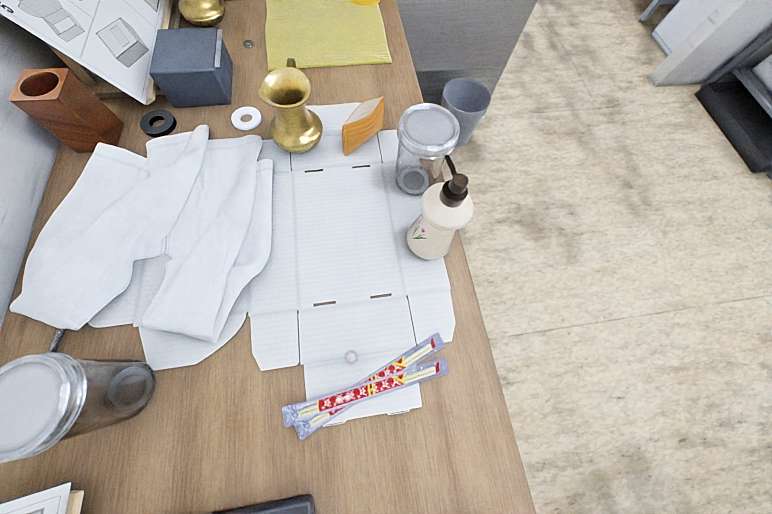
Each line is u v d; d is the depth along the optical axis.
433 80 1.572
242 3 0.701
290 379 0.401
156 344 0.406
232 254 0.425
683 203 1.587
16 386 0.269
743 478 1.117
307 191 0.511
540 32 2.086
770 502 1.092
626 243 1.476
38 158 0.497
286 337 0.418
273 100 0.464
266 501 0.350
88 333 0.410
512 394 1.187
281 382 0.399
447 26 1.323
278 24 0.674
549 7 2.206
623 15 2.215
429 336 0.429
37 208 0.485
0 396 0.266
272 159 0.532
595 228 1.500
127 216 0.434
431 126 0.410
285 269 0.456
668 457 1.131
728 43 1.695
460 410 0.397
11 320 0.411
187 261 0.418
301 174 0.523
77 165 0.510
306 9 0.702
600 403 1.191
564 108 1.813
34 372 0.273
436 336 0.429
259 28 0.670
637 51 2.060
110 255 0.415
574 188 1.588
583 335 1.291
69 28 0.461
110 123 0.516
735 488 1.104
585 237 1.477
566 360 1.247
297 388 0.397
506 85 1.864
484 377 0.414
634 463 1.118
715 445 1.155
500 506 0.360
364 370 0.407
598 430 1.154
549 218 1.509
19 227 0.455
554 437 1.137
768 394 1.237
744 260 1.474
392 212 0.504
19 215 0.457
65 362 0.280
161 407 0.381
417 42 1.370
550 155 1.666
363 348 0.418
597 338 1.289
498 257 1.412
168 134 0.545
